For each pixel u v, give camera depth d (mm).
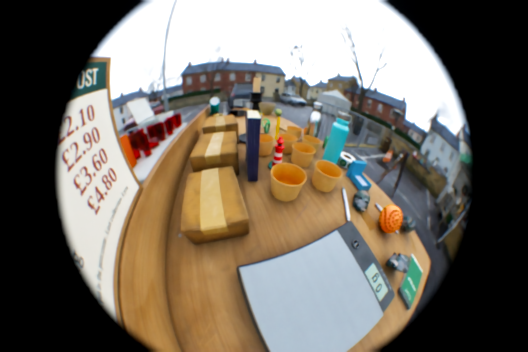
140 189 131
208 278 138
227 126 470
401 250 134
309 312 78
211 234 175
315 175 330
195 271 142
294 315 77
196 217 173
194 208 186
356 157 2529
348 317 53
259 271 132
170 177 251
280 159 381
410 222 156
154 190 170
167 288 95
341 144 372
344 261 135
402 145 3084
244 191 312
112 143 64
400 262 87
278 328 61
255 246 200
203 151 309
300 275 127
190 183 234
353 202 281
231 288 131
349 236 182
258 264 141
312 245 166
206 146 335
